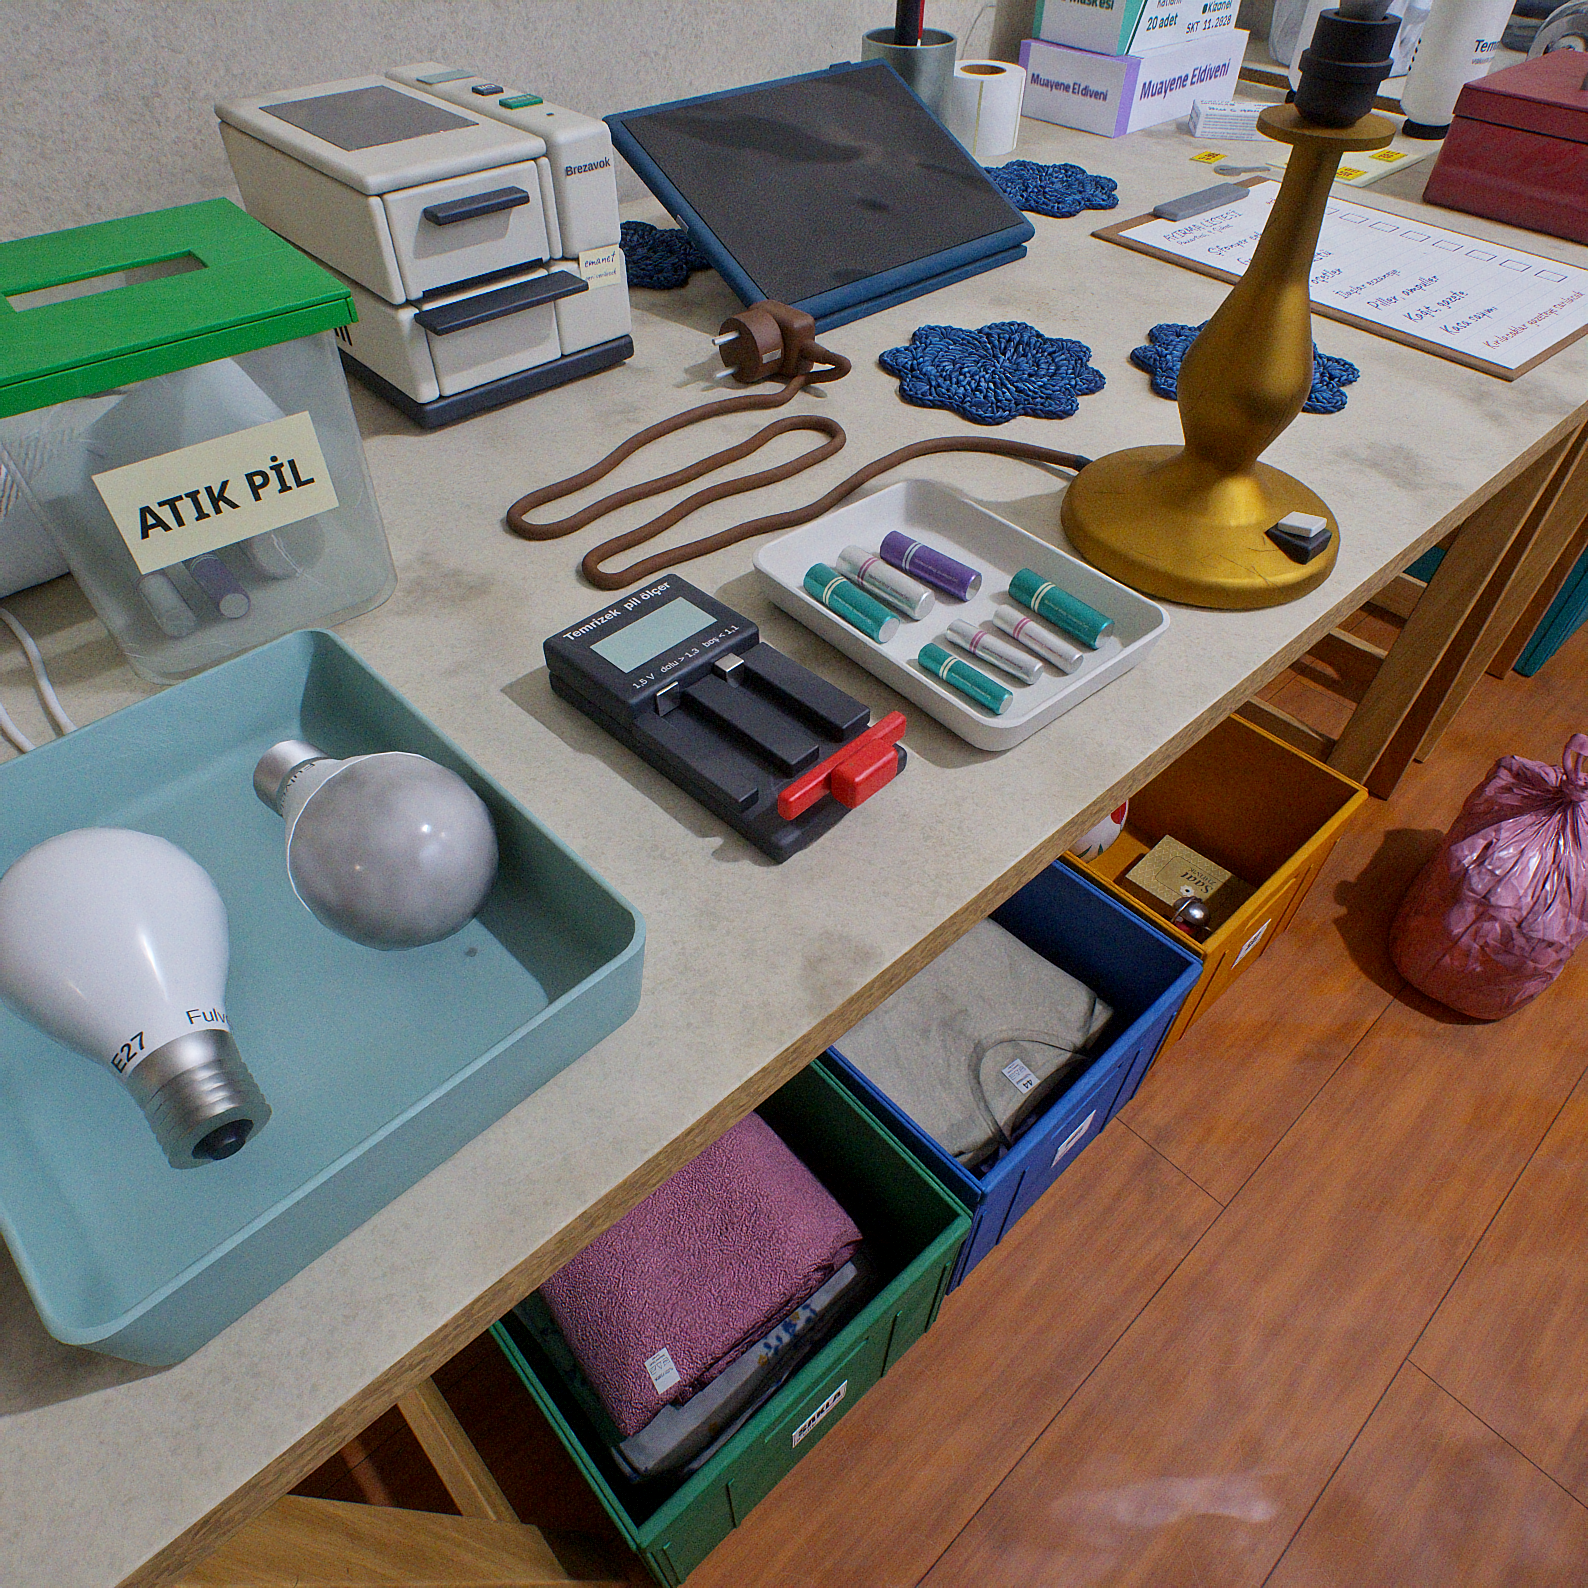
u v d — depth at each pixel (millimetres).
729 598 476
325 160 504
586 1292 829
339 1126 294
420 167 497
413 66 627
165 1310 232
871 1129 847
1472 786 1465
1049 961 1124
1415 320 692
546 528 503
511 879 354
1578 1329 971
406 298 529
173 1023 279
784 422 580
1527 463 605
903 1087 981
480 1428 908
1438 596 1051
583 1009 291
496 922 344
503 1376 937
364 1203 268
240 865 360
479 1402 922
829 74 758
